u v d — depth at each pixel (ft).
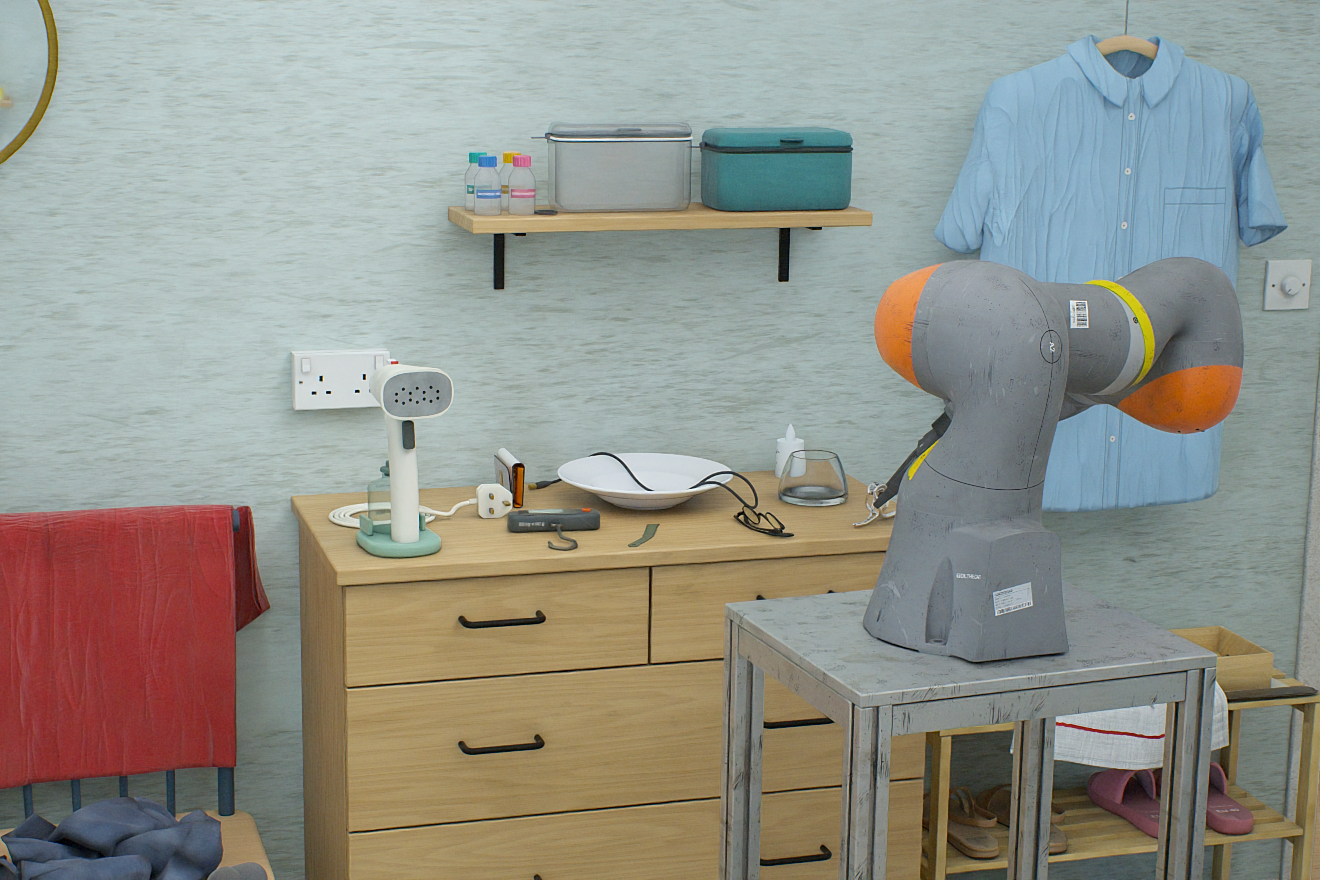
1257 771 13.532
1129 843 12.312
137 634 11.076
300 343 11.329
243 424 11.329
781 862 10.917
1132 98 11.842
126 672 11.081
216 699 11.198
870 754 8.208
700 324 11.925
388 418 10.281
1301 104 12.696
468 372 11.612
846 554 10.825
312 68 11.068
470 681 10.400
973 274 8.550
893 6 11.875
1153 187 11.995
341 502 11.303
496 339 11.619
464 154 11.374
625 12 11.465
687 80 11.632
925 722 8.275
